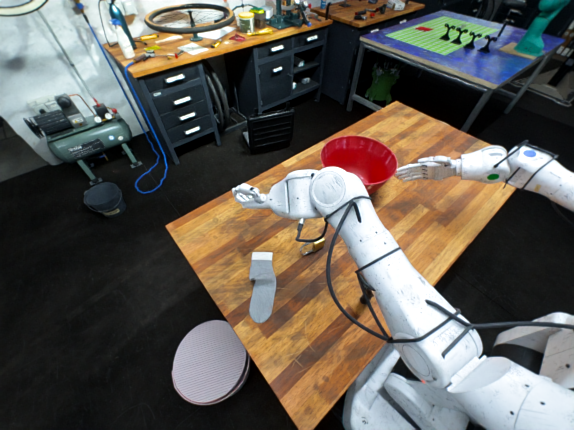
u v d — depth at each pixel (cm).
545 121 289.7
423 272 79.4
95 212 198.8
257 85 238.9
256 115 204.8
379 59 299.3
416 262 81.6
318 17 250.6
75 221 193.0
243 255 82.4
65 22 180.4
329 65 292.7
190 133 224.3
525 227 194.8
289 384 60.7
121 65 191.6
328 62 291.6
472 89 337.4
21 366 133.3
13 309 151.6
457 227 90.6
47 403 123.8
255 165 236.2
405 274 38.9
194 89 202.5
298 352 65.0
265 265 79.9
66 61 195.1
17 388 127.4
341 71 284.2
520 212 204.3
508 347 57.0
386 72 279.8
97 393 126.5
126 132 213.0
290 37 230.4
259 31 214.0
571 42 402.8
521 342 55.1
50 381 129.4
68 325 146.3
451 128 130.3
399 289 38.1
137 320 148.5
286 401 58.6
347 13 260.8
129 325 146.7
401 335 38.1
